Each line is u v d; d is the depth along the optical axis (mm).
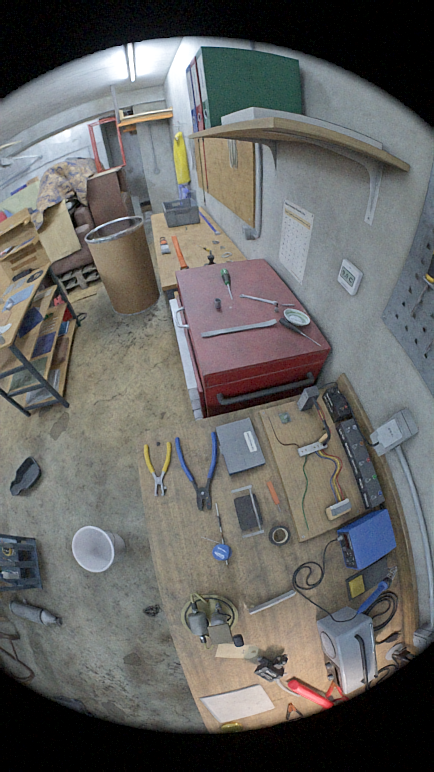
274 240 902
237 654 328
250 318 808
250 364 701
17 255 1558
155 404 1813
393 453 489
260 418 706
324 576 434
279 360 709
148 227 3951
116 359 2102
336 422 657
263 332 767
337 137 169
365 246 429
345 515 505
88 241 1714
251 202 939
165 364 2014
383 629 260
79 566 1166
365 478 514
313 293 754
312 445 618
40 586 955
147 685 598
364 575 399
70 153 2904
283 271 925
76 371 2077
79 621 908
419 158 135
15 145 1452
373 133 187
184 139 1677
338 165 358
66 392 1956
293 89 231
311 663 262
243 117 220
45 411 1866
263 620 389
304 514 526
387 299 423
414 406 401
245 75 207
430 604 182
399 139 142
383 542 387
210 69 192
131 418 1765
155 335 2216
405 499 426
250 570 480
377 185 286
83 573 1138
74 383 2002
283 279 949
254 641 351
